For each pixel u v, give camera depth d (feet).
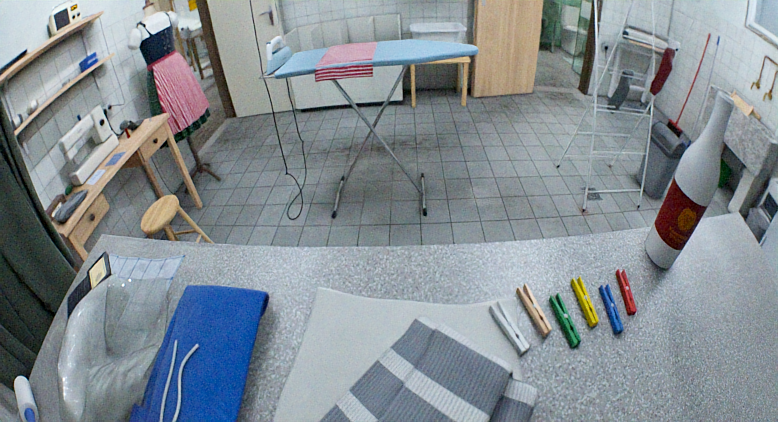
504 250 1.414
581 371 0.910
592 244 1.358
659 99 9.313
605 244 1.342
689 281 1.027
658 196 5.594
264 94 10.195
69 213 2.803
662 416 0.645
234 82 9.928
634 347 0.906
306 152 8.199
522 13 8.459
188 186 6.307
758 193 3.767
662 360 0.811
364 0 9.077
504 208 5.943
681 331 0.861
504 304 1.195
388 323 1.192
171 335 1.051
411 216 6.013
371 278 1.369
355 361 1.077
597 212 5.544
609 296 1.094
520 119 8.758
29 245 1.031
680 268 1.103
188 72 6.087
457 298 1.251
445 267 1.380
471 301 1.231
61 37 2.636
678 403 0.644
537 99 9.880
